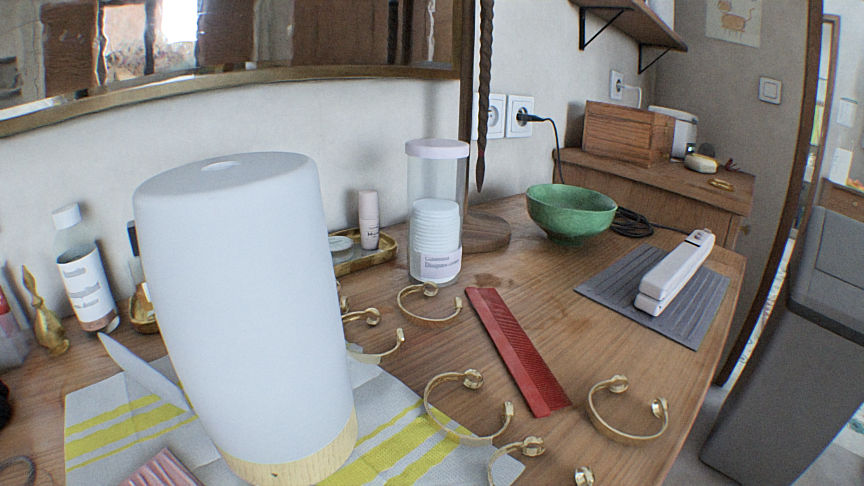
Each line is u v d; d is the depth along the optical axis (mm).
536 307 368
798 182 775
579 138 866
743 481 675
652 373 266
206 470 169
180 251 111
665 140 726
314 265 150
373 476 188
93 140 264
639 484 170
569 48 732
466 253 484
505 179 722
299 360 147
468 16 422
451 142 372
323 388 164
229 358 128
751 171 915
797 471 530
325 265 160
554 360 292
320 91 431
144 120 300
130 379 222
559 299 382
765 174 873
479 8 540
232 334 126
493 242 488
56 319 224
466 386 266
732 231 527
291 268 137
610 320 343
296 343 145
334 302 172
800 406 549
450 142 372
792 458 550
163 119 315
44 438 141
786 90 728
